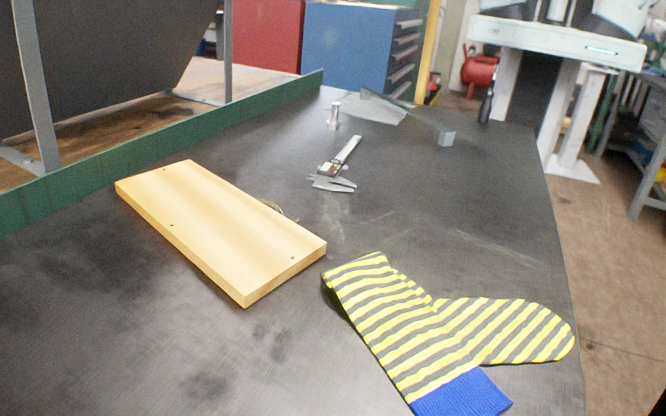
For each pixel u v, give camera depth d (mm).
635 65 926
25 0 383
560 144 3177
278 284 357
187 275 364
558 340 305
